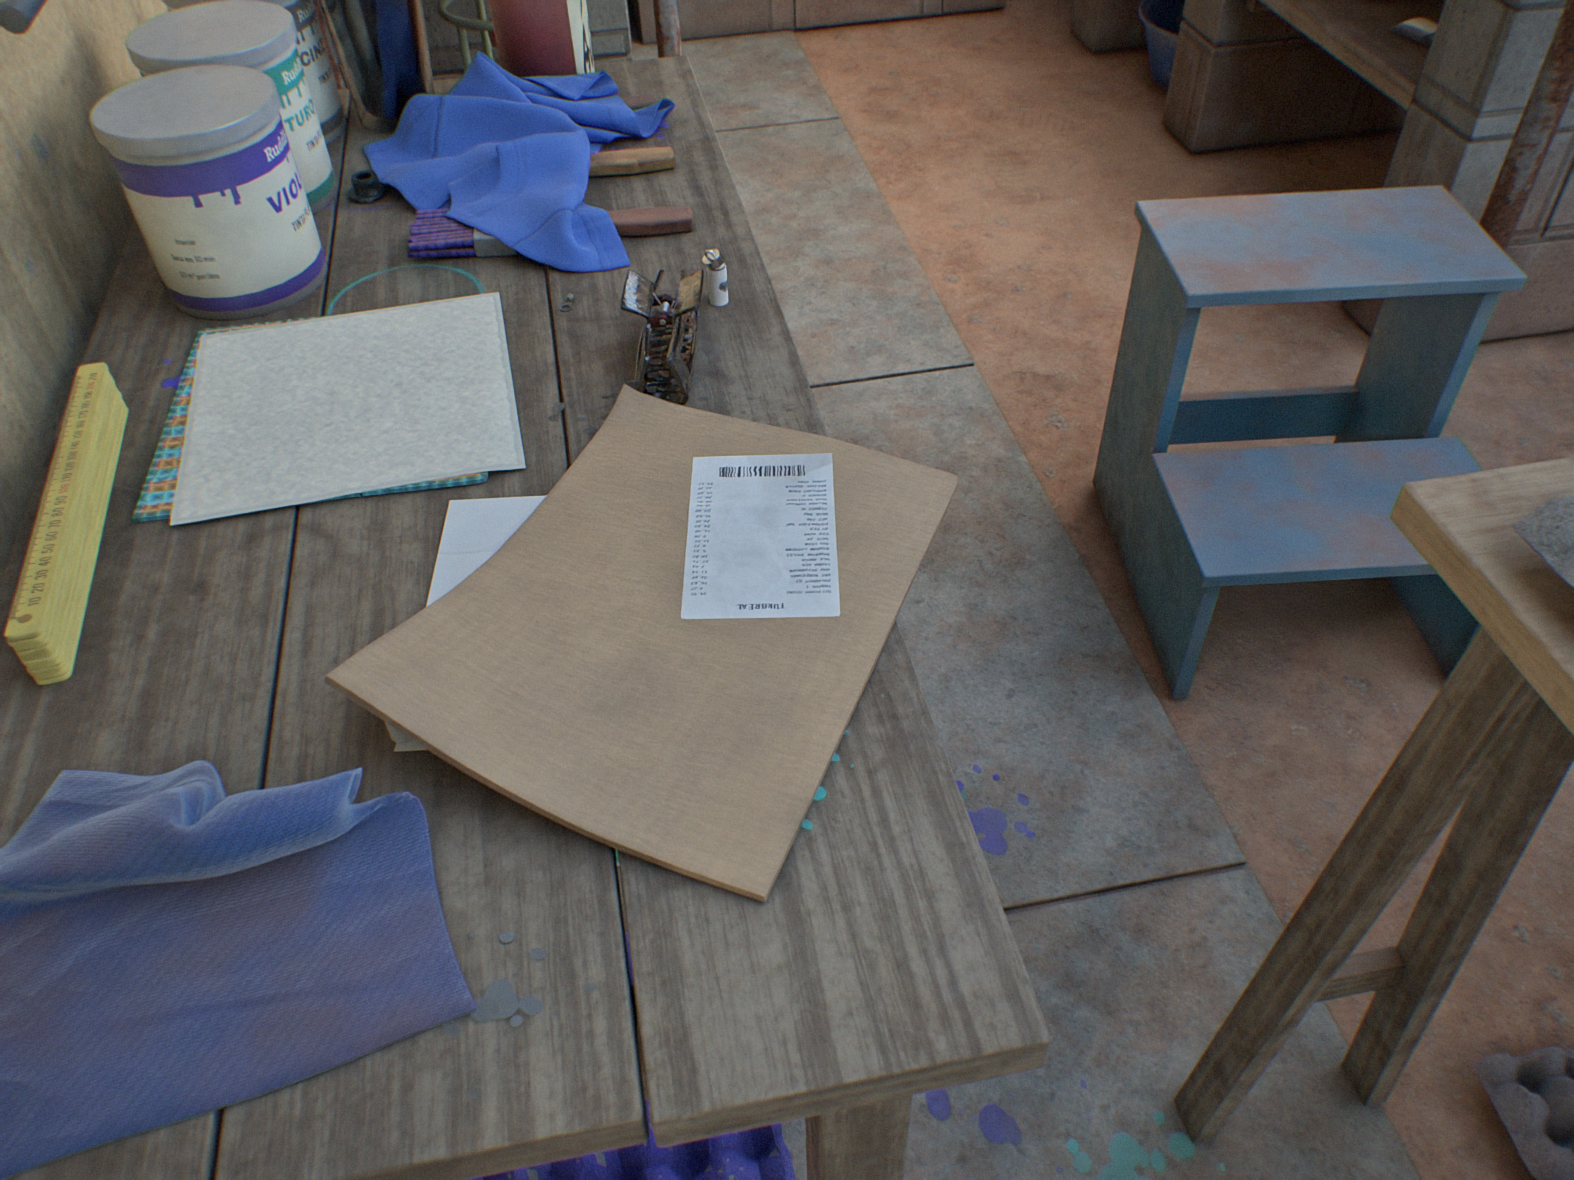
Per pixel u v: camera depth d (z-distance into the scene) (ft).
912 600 5.681
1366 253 4.848
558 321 2.706
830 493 2.239
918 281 7.673
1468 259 4.795
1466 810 3.008
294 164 2.706
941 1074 1.516
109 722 1.919
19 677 1.992
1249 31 8.254
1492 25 5.818
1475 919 3.152
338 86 5.439
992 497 6.184
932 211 8.363
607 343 2.639
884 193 8.565
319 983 1.589
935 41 10.487
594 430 2.418
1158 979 4.315
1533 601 2.120
